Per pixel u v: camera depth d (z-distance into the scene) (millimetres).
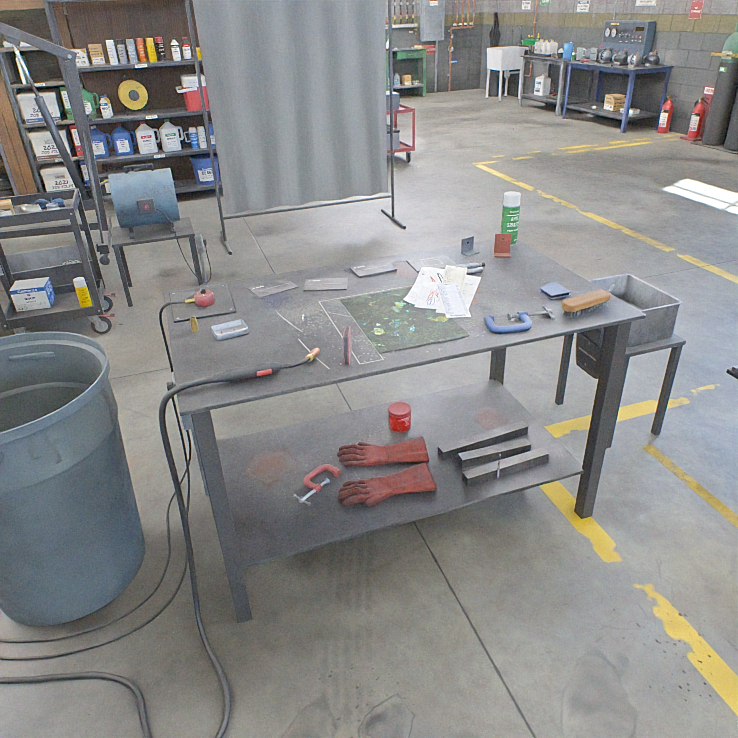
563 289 2031
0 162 6089
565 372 2885
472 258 2343
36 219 3347
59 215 3374
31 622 1998
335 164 5116
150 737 1679
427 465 2248
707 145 7594
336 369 1677
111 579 2055
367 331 1856
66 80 5496
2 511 1718
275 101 4779
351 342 1755
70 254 4580
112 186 3834
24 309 3775
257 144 4846
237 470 2321
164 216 3994
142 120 6264
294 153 4965
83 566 1938
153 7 5841
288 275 2266
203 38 4386
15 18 5945
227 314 2000
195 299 2035
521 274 2192
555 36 10368
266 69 4646
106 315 3761
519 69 11533
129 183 3863
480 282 2145
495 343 1768
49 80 6067
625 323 1911
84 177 6412
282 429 2534
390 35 4784
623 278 2711
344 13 4626
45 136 6113
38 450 1674
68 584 1936
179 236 4028
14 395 2135
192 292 2145
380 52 4847
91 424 1798
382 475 2266
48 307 3804
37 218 3346
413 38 12114
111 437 1914
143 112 6029
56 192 3698
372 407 2645
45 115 4504
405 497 2162
